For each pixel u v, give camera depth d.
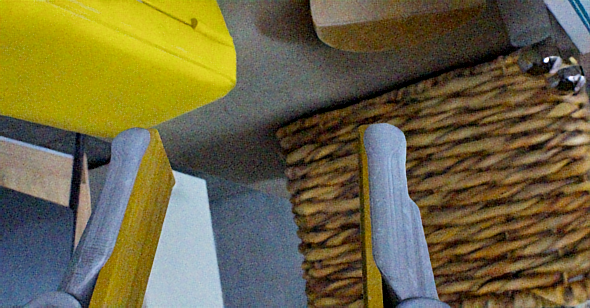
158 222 0.189
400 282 0.148
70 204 1.306
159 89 0.433
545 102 0.657
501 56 0.680
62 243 1.252
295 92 0.692
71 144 2.866
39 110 0.429
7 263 1.077
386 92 0.744
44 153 2.843
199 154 0.839
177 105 0.466
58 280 1.230
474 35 0.634
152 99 0.447
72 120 0.456
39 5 0.317
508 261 0.634
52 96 0.412
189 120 0.713
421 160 0.701
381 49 0.556
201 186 3.632
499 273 0.637
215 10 0.461
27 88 0.395
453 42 0.641
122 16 0.363
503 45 0.672
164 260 3.082
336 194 0.721
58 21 0.331
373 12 0.496
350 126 0.732
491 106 0.678
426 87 0.707
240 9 0.502
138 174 0.177
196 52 0.420
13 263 1.093
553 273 0.619
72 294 0.155
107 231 0.164
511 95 0.667
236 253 4.258
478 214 0.658
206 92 0.453
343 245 0.710
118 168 0.179
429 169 0.687
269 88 0.667
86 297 0.158
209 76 0.434
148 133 0.186
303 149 0.743
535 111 0.657
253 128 0.779
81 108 0.439
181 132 0.746
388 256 0.152
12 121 2.503
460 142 0.685
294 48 0.587
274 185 1.078
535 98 0.658
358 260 0.699
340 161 0.724
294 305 4.032
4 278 1.067
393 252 0.153
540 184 0.639
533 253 0.629
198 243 3.426
